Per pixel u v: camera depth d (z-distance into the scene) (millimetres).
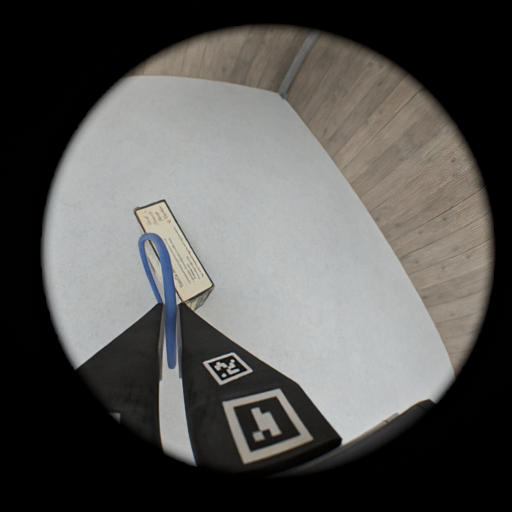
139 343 71
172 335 109
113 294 217
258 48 478
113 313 209
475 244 362
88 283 209
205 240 299
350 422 270
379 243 506
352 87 472
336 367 302
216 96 483
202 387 55
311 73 546
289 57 541
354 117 497
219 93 496
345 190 544
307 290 342
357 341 341
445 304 443
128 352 64
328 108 546
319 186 495
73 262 209
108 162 281
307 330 309
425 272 468
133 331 78
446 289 434
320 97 553
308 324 314
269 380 62
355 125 503
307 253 379
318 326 320
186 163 346
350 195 545
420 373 378
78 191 243
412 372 369
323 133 587
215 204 335
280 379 63
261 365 69
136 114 345
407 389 344
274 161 459
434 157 384
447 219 399
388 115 431
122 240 247
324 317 333
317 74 533
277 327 290
